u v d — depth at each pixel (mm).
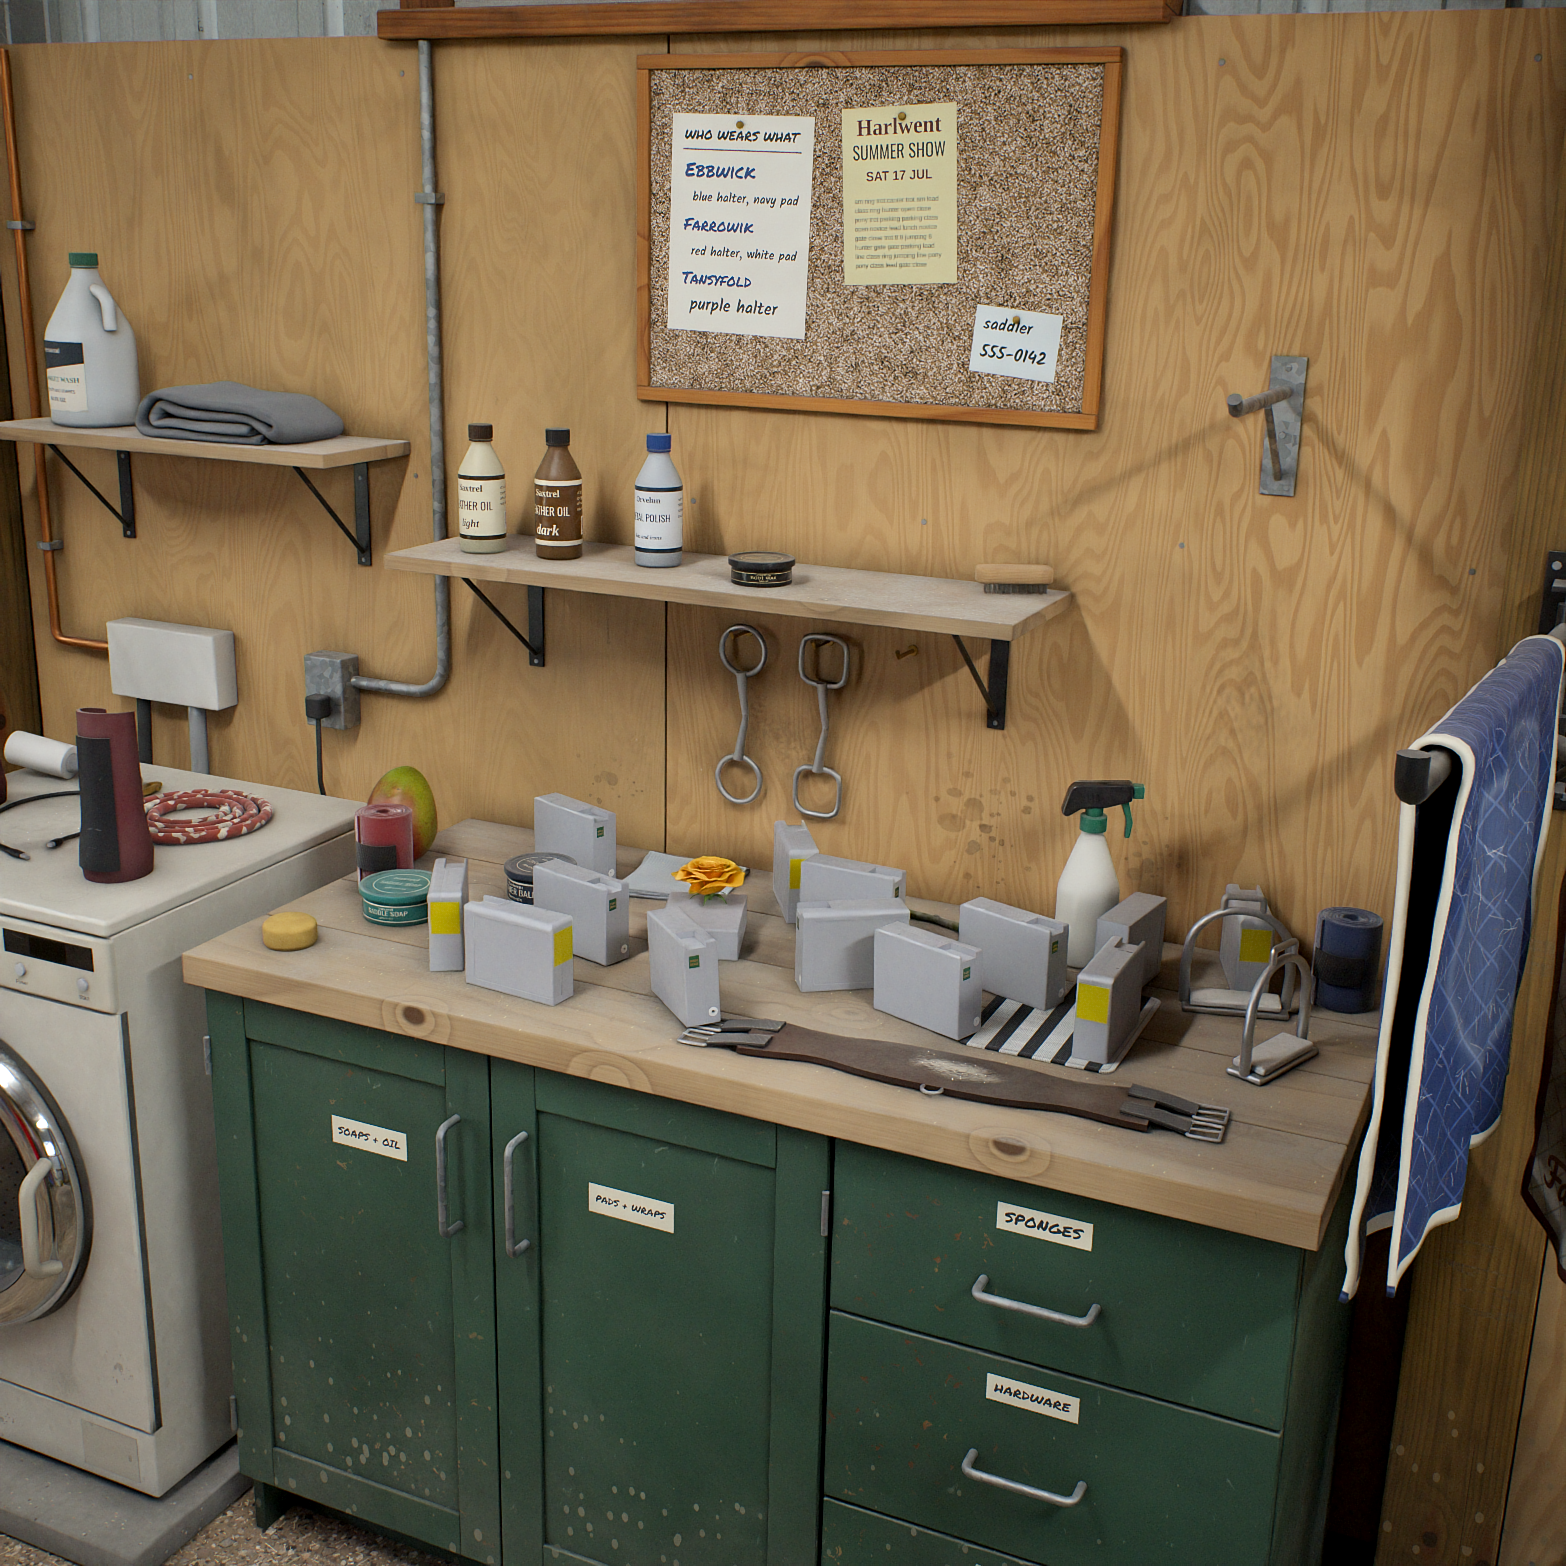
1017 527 2338
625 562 2454
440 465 2662
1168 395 2218
